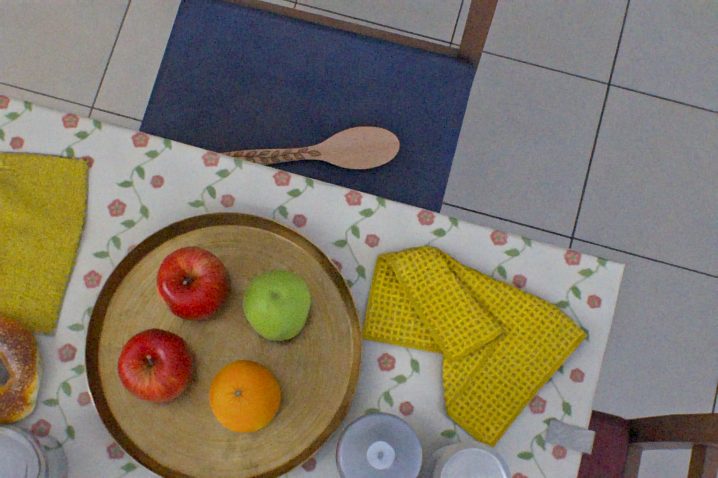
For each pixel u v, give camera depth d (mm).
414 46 1460
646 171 1845
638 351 1773
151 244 1028
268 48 1417
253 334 1016
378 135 1378
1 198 1033
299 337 1016
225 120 1394
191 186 1052
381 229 1042
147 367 959
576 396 1004
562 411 1001
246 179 1054
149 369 957
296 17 1470
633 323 1784
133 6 1917
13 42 1902
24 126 1067
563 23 1908
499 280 1019
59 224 1035
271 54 1415
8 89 1882
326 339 1015
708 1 1918
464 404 1000
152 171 1056
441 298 1009
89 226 1043
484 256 1036
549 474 988
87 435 997
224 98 1401
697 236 1818
